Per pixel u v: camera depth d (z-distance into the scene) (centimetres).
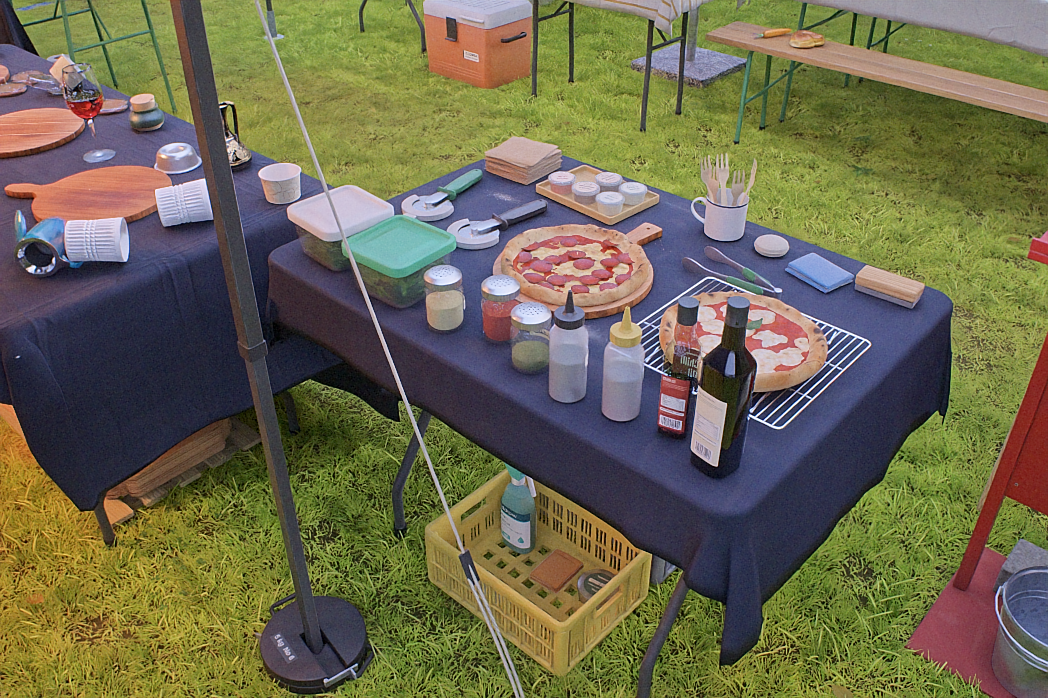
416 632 202.0
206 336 196.1
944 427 256.9
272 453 164.8
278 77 495.9
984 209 365.0
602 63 502.9
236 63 515.2
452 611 207.3
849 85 477.4
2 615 203.3
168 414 195.3
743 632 136.3
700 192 375.5
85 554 219.3
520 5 470.2
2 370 166.9
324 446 252.6
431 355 159.4
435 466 246.4
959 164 400.1
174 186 195.5
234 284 144.9
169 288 186.0
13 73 282.4
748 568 132.2
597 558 215.3
